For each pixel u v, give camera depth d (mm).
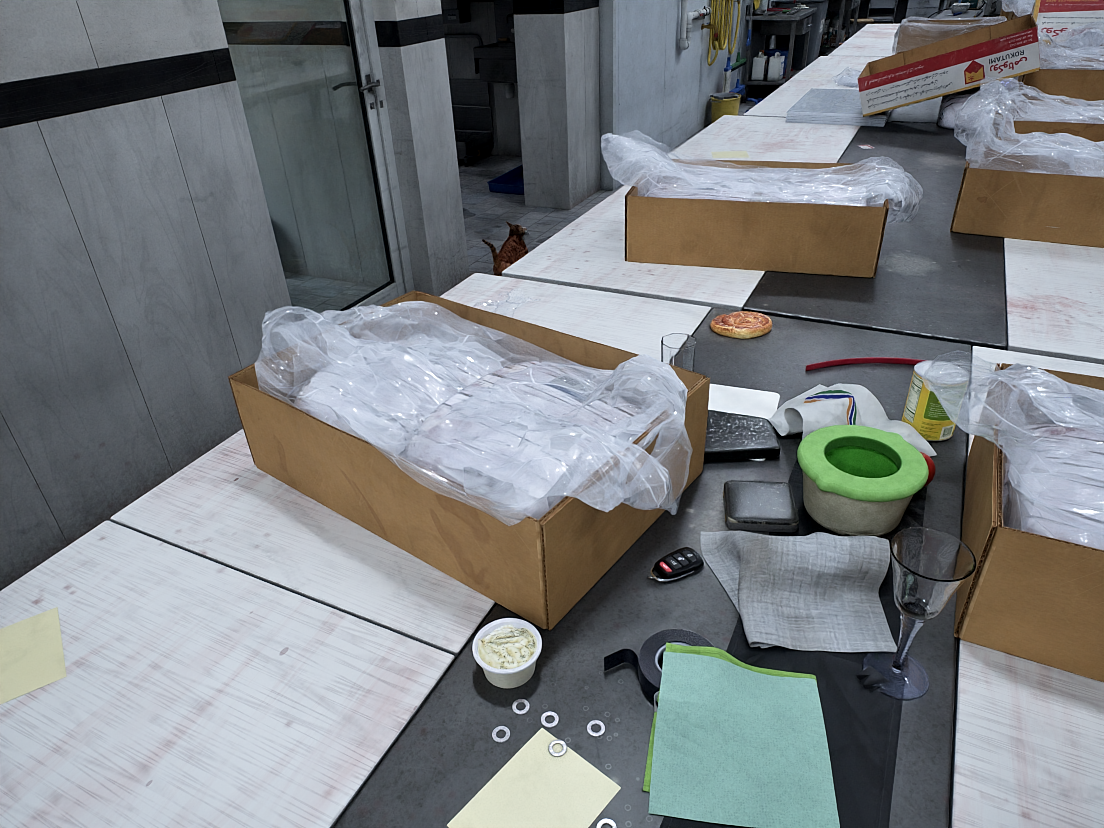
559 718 767
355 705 791
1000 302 1569
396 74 3320
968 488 1010
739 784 695
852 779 697
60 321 2173
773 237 1725
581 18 4702
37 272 2088
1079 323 1471
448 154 3722
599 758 727
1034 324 1476
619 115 5305
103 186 2205
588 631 863
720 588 911
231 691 813
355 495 1002
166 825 689
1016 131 2296
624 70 5223
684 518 1025
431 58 3450
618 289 1723
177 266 2480
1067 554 722
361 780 719
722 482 1089
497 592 891
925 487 1058
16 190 1998
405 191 3613
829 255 1709
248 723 778
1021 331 1453
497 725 763
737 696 766
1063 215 1808
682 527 1009
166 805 706
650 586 919
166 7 2267
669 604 893
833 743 729
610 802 689
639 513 968
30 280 2076
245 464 1182
